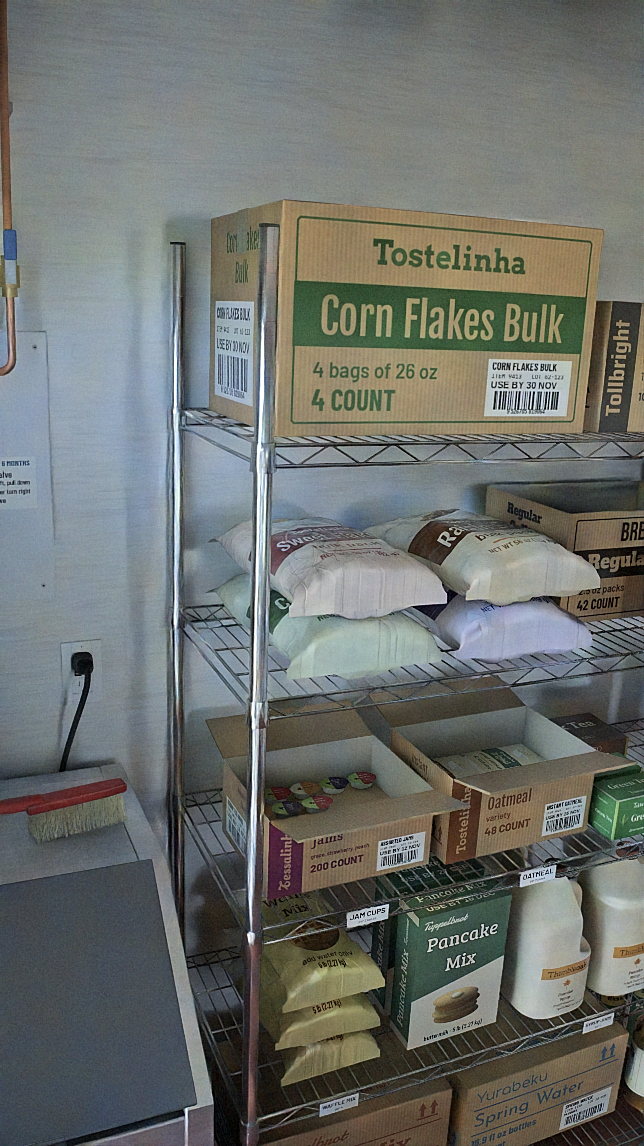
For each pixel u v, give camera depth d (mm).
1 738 1627
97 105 1415
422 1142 1766
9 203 1346
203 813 1707
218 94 1479
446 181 1667
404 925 1626
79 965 1282
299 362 1236
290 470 1702
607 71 1731
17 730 1634
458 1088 1810
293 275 1201
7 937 1272
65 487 1555
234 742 1655
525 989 1728
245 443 1655
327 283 1221
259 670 1262
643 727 2228
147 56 1423
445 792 1555
